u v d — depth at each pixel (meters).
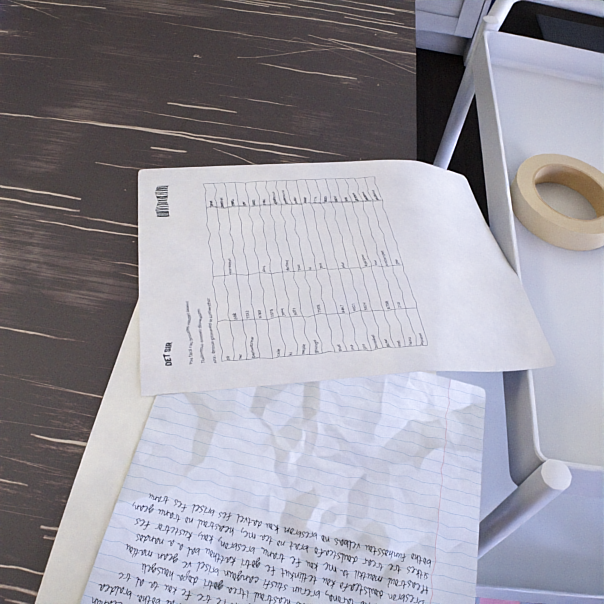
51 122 0.549
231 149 0.550
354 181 0.540
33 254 0.460
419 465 0.392
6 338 0.416
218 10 0.688
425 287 0.479
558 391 0.499
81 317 0.432
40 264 0.456
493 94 0.667
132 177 0.518
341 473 0.384
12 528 0.344
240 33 0.663
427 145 1.929
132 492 0.363
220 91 0.598
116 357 0.417
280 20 0.687
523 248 0.590
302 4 0.714
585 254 0.594
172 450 0.382
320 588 0.342
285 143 0.562
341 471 0.385
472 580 0.354
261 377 0.417
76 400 0.395
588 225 0.584
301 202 0.519
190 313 0.442
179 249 0.475
